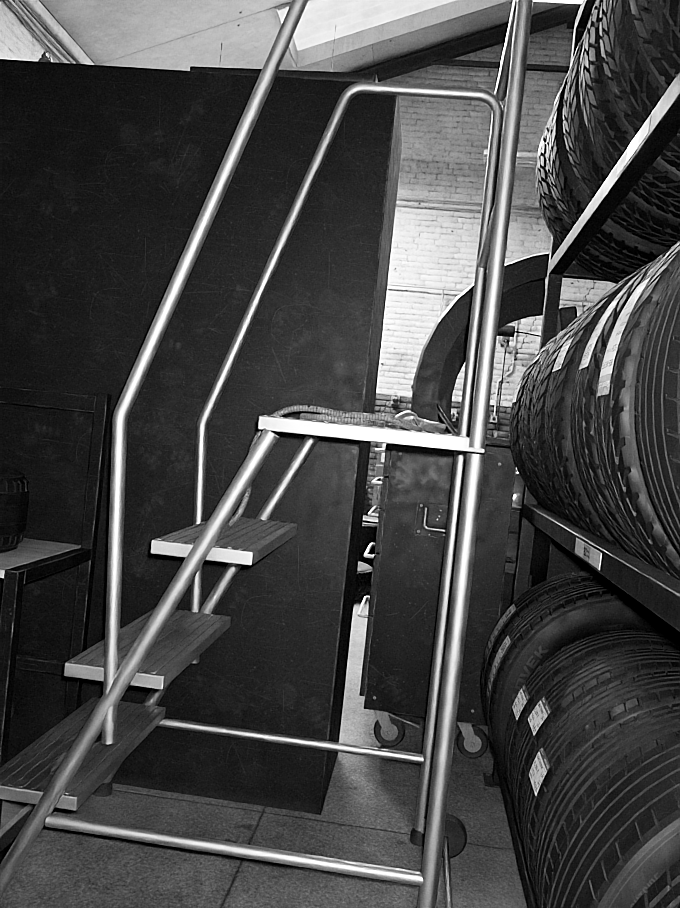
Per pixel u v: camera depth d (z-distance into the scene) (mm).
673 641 1797
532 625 2014
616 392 1060
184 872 1774
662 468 867
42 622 2177
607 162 1678
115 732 1513
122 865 1775
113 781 2161
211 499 2128
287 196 2101
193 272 2127
